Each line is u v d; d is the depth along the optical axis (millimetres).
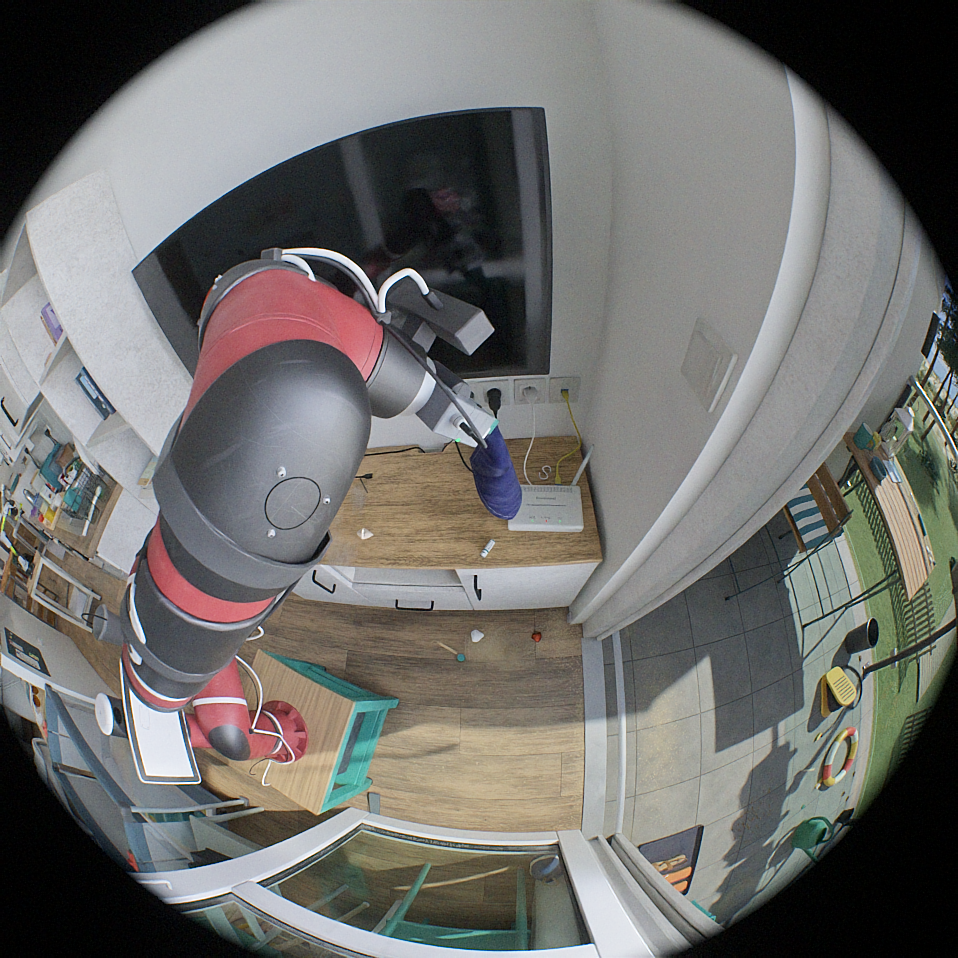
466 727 967
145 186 229
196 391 91
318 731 656
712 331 253
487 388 803
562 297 596
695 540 406
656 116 166
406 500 872
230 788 716
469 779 831
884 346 77
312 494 108
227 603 110
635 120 210
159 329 538
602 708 931
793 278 133
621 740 834
